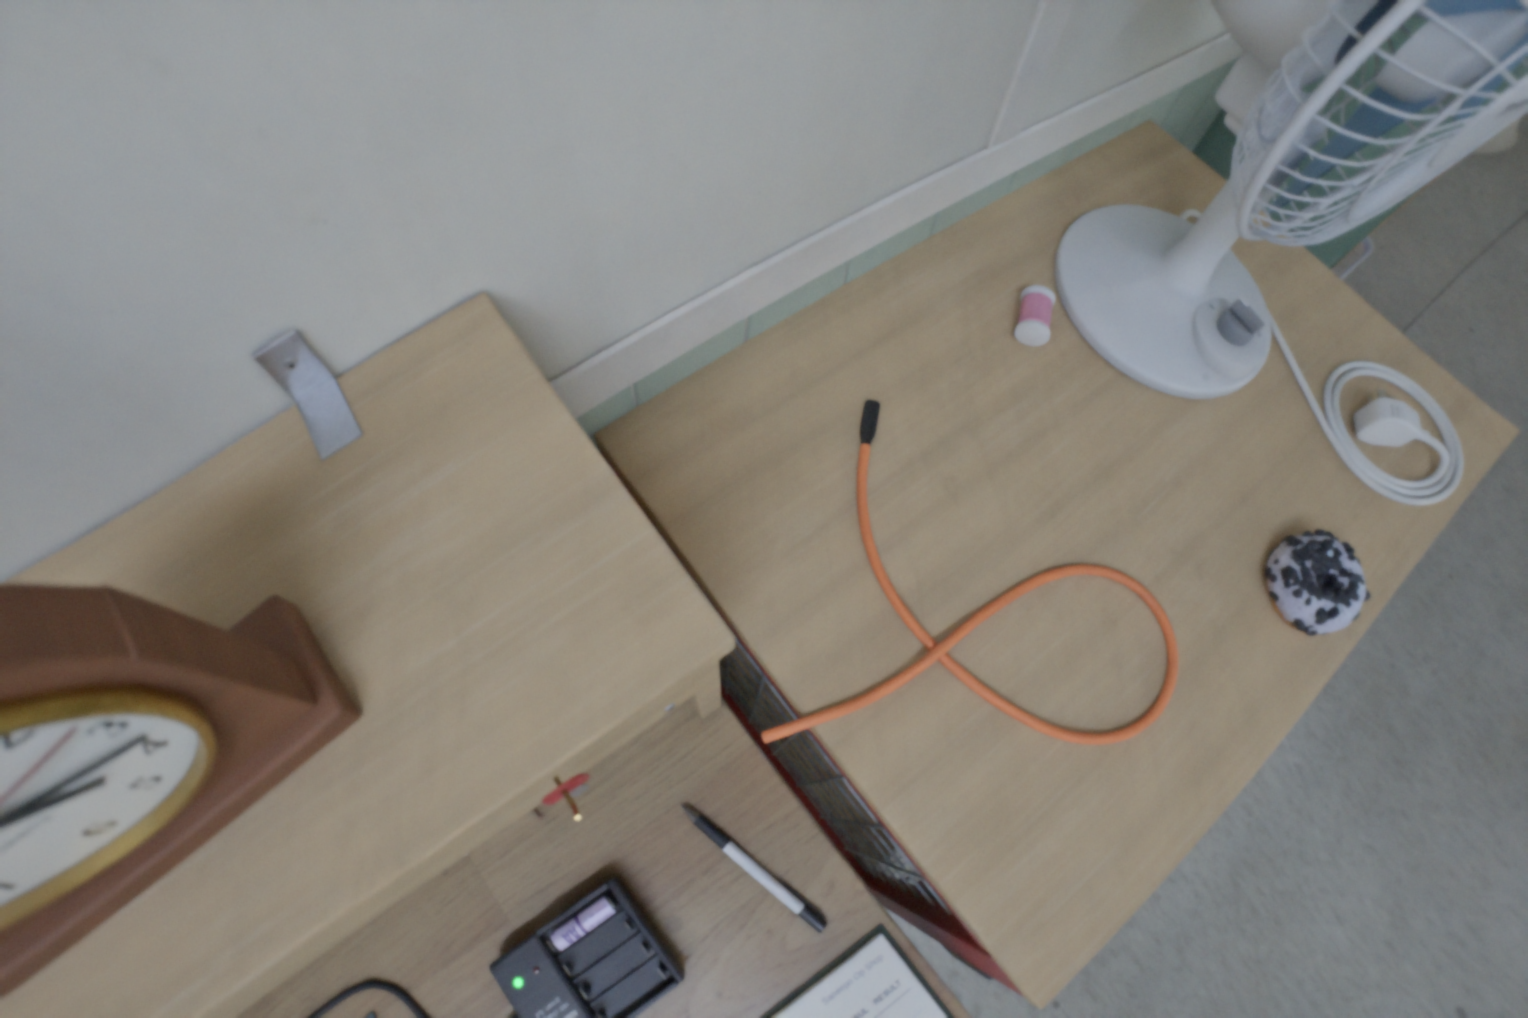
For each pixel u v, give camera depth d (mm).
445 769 250
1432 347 1937
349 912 231
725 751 543
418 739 254
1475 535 1678
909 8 362
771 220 451
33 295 201
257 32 188
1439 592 1604
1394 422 517
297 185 234
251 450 297
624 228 372
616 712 263
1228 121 447
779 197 436
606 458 527
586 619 277
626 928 473
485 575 281
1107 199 643
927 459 518
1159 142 687
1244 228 406
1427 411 567
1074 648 468
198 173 207
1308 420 555
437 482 296
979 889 405
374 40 212
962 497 507
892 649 462
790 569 480
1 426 224
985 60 446
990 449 524
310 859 233
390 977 459
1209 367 545
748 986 475
